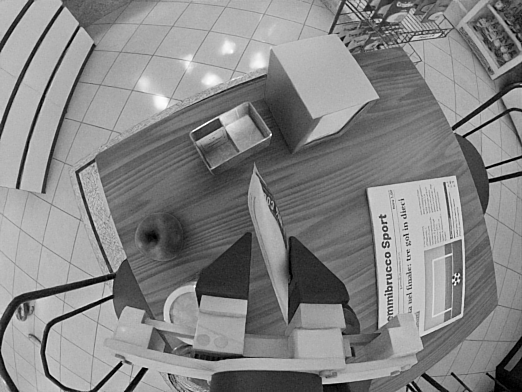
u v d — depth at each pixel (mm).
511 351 992
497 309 1052
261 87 380
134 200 362
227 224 360
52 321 370
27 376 1100
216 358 108
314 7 1376
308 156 370
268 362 79
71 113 1289
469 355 1024
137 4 1378
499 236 1100
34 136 1034
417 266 351
